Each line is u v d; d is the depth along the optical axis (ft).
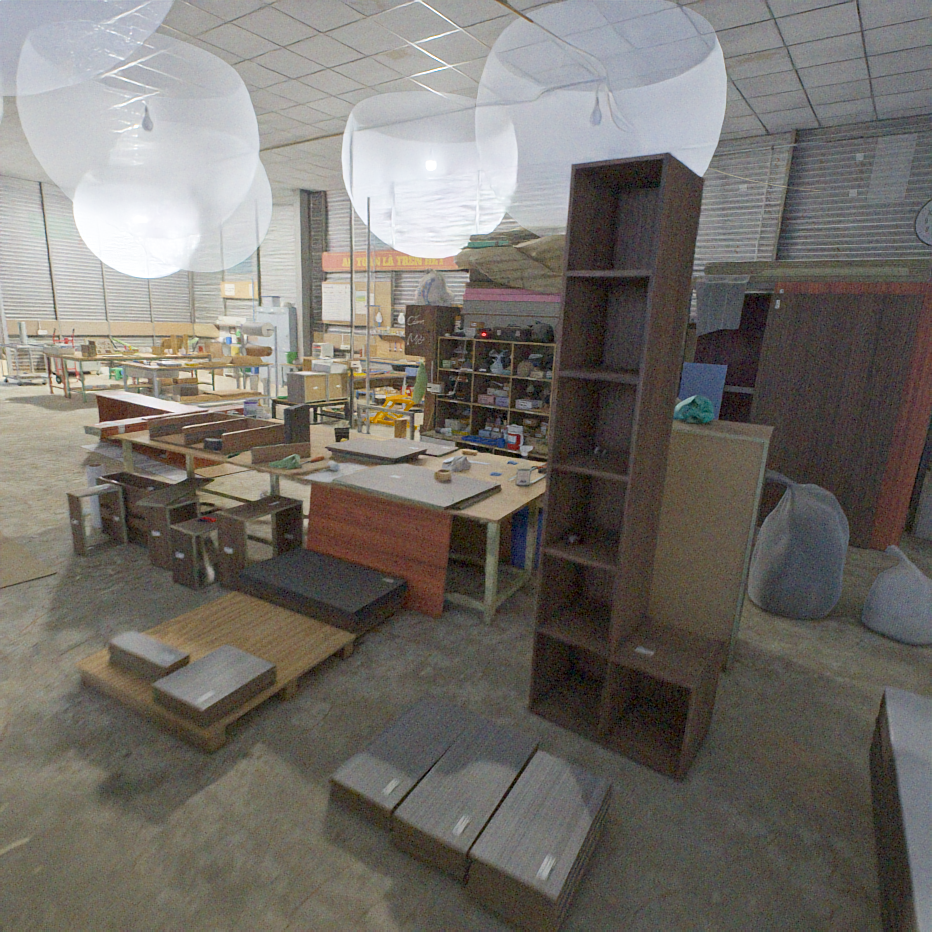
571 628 8.605
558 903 5.477
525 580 12.736
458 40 18.581
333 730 8.355
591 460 8.229
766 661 10.597
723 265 19.881
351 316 28.852
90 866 6.181
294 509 13.245
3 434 25.560
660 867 6.462
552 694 9.286
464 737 7.727
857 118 23.723
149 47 20.101
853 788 7.714
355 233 41.555
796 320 16.914
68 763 7.545
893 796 5.991
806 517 11.877
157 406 22.148
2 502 17.060
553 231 19.334
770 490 17.642
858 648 11.177
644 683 9.221
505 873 5.682
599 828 6.568
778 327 17.192
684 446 9.798
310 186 41.251
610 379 7.286
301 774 7.535
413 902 5.954
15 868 6.123
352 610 10.184
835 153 24.838
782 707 9.316
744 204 27.089
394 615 11.633
